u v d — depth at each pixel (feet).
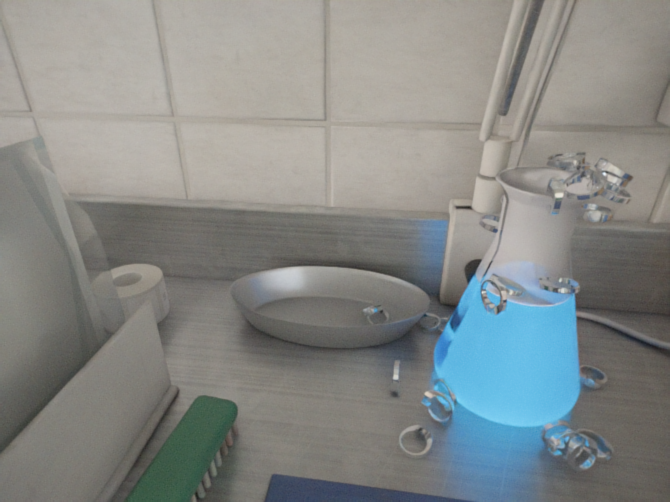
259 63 1.279
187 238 1.519
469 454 0.941
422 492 0.865
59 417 0.724
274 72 1.285
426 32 1.180
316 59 1.251
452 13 1.151
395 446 0.958
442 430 0.996
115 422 0.878
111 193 1.562
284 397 1.085
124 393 0.901
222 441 0.892
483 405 0.992
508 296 0.933
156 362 1.020
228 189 1.487
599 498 0.857
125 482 0.888
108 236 1.564
